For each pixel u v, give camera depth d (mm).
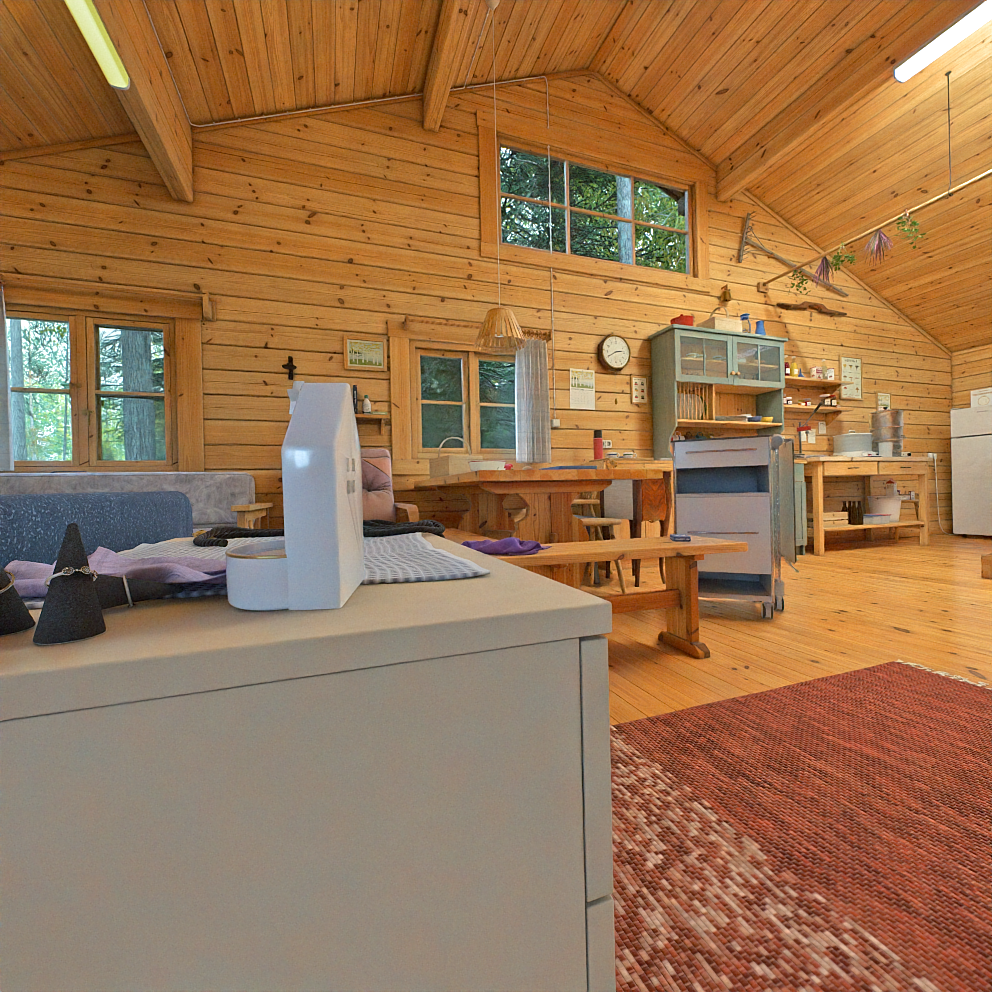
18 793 178
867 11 3055
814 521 4108
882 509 4648
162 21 2337
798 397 4787
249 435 3077
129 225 2861
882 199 4184
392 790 225
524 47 3450
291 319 3168
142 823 191
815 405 4874
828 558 3936
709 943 634
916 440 5430
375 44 2936
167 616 255
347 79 3103
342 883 217
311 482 259
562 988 255
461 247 3578
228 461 3034
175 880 195
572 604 261
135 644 207
